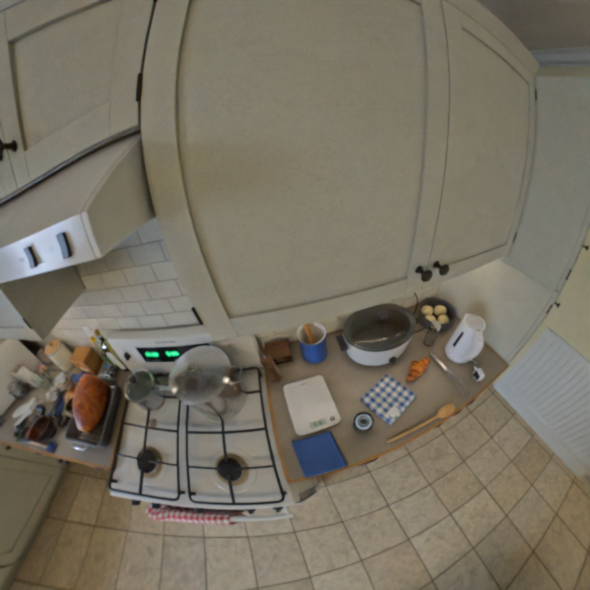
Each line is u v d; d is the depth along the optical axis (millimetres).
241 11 130
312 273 357
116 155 132
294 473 334
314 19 172
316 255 344
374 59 230
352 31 197
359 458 395
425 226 401
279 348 753
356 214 339
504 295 689
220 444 383
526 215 562
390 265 421
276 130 237
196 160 213
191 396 374
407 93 272
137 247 446
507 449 610
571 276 682
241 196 258
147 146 167
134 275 468
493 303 747
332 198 311
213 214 252
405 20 202
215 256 277
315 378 677
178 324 608
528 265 575
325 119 253
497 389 1133
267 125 230
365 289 420
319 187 296
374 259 397
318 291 380
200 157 213
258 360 708
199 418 453
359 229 354
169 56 122
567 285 707
